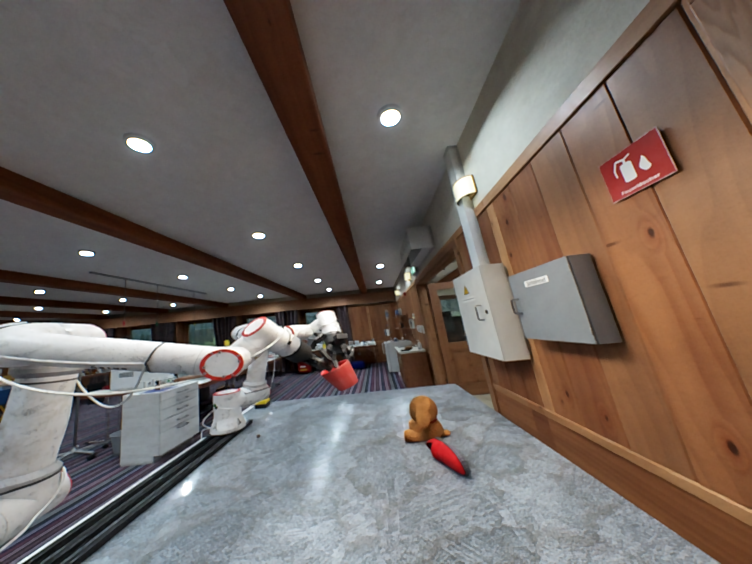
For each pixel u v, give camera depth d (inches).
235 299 282.51
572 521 20.30
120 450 100.98
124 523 24.66
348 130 56.35
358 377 211.79
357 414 49.99
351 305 299.98
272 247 126.71
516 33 37.75
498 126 45.95
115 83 41.67
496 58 43.28
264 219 95.44
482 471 27.92
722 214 19.66
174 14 33.69
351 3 34.32
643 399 28.21
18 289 158.15
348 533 21.26
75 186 66.29
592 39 27.08
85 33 34.78
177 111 47.75
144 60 38.74
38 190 62.83
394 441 37.03
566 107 31.20
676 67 20.85
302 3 33.83
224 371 20.10
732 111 18.28
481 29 38.96
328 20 35.96
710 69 18.99
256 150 59.71
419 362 151.08
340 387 32.85
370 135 58.46
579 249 33.21
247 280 172.64
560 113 32.20
